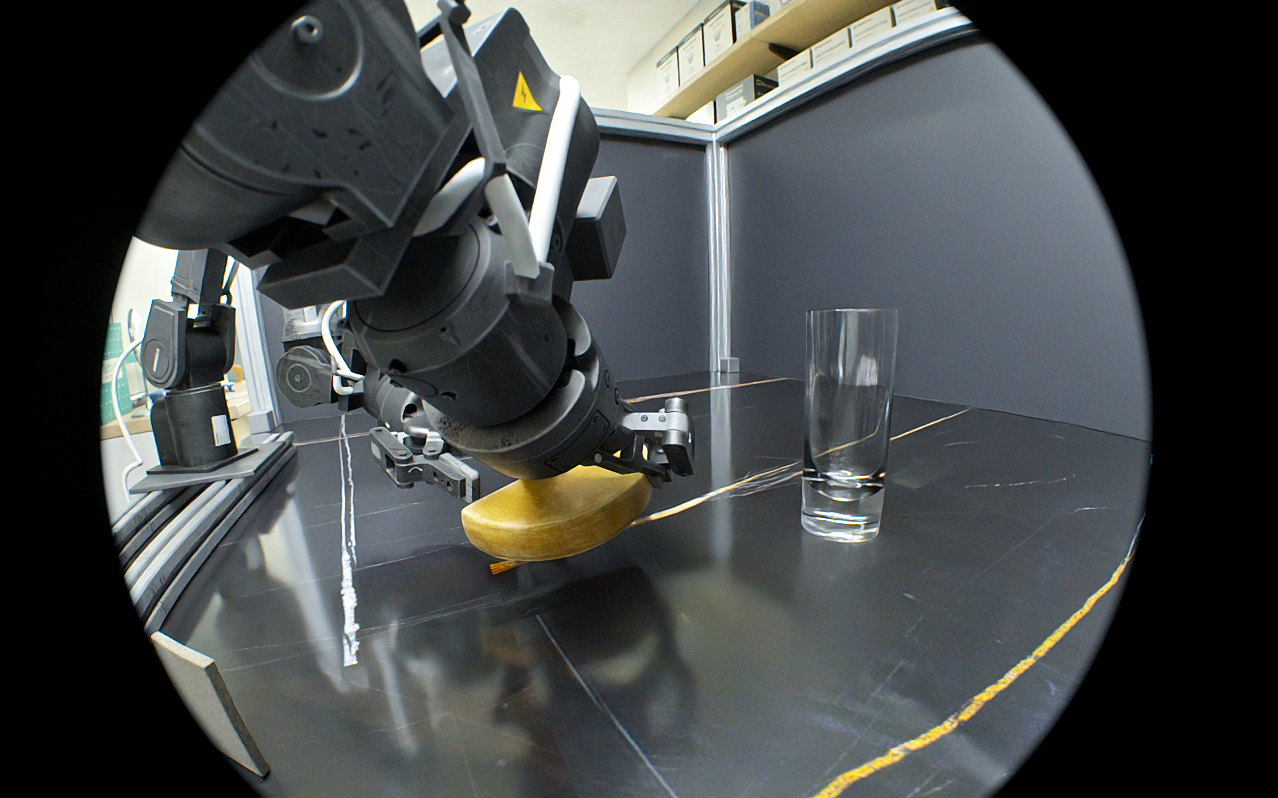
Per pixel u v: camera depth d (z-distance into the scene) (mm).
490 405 151
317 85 71
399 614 257
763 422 657
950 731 157
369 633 239
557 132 132
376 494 450
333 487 475
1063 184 498
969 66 567
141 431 811
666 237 1126
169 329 383
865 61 689
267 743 161
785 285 1011
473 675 209
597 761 162
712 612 249
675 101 2018
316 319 405
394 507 416
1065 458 431
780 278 1022
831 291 900
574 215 164
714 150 1094
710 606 254
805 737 166
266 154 66
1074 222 498
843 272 867
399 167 89
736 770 155
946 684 181
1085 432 511
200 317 440
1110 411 496
